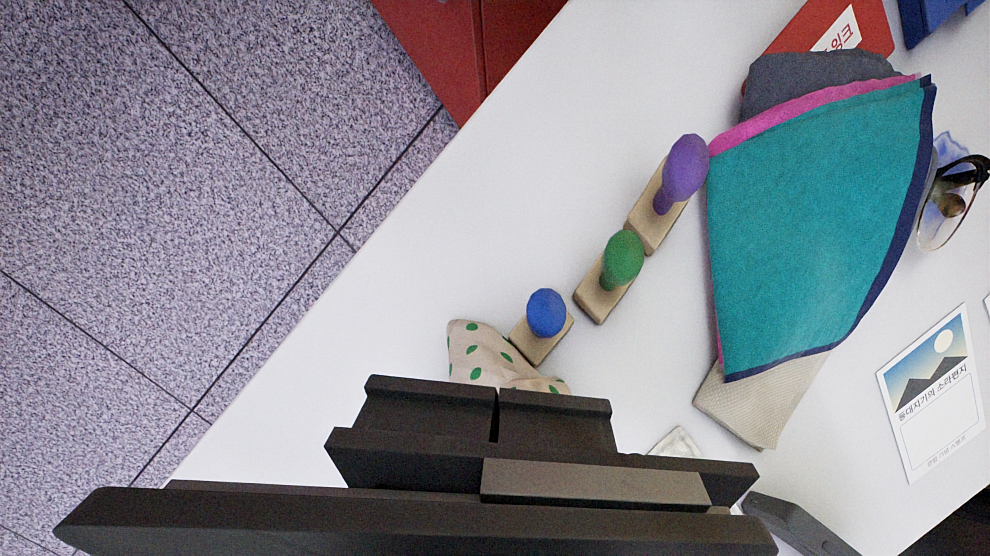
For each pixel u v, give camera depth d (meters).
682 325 0.266
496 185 0.216
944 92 0.240
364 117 0.702
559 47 0.199
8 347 0.733
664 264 0.249
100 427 0.810
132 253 0.714
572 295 0.246
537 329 0.202
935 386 0.323
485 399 0.064
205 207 0.709
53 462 0.818
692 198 0.237
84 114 0.638
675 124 0.221
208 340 0.787
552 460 0.054
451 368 0.225
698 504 0.054
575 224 0.231
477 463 0.053
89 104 0.634
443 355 0.245
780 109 0.207
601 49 0.202
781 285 0.239
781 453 0.322
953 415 0.339
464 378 0.212
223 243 0.733
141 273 0.728
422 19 0.538
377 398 0.062
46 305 0.720
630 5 0.198
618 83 0.209
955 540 0.664
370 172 0.733
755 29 0.211
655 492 0.054
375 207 0.755
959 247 0.281
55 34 0.600
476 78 0.539
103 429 0.812
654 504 0.053
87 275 0.714
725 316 0.252
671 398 0.285
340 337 0.231
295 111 0.682
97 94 0.632
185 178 0.689
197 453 0.240
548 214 0.226
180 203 0.700
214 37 0.632
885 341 0.300
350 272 0.219
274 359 0.229
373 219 0.761
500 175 0.215
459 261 0.227
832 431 0.323
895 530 0.383
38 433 0.794
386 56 0.677
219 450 0.242
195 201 0.703
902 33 0.224
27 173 0.651
